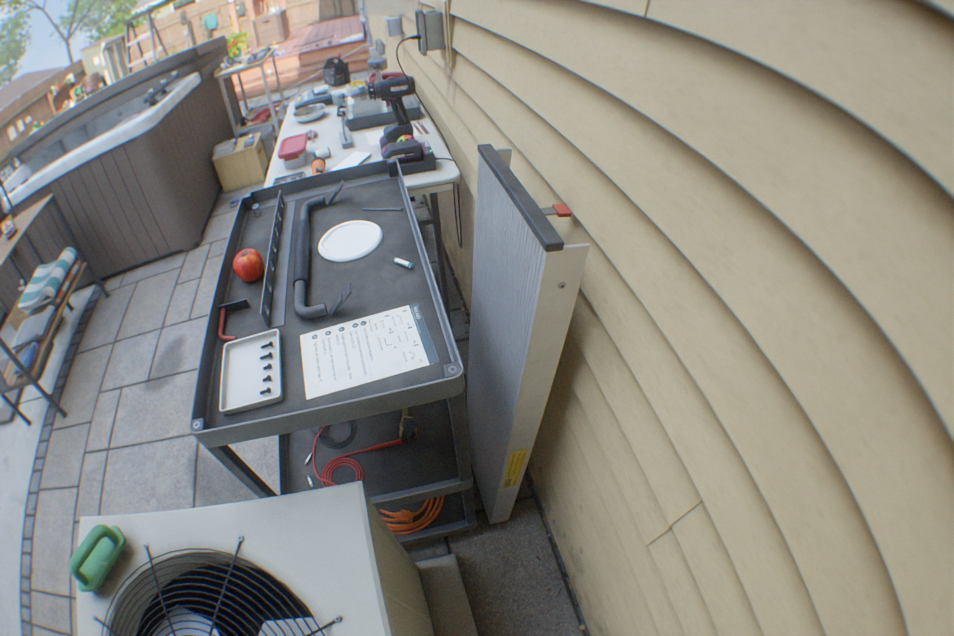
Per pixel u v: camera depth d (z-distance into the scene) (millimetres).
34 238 1771
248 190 2740
